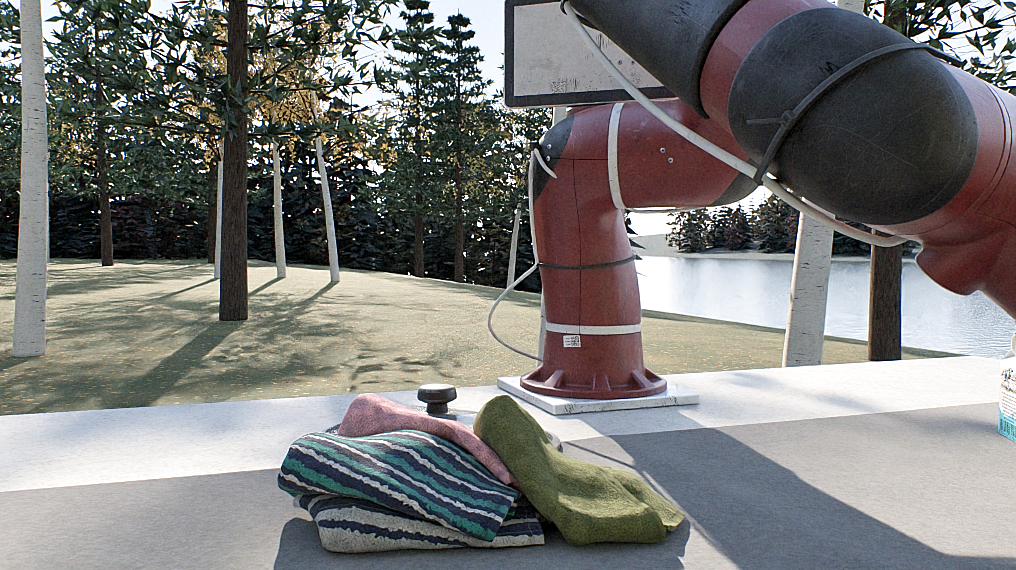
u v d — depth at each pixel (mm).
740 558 518
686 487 667
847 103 348
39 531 562
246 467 738
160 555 519
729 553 526
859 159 347
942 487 675
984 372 1328
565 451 790
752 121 356
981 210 366
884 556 519
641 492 589
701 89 419
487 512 531
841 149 351
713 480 683
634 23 457
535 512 570
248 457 773
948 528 575
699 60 411
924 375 1293
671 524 555
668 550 531
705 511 610
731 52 395
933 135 331
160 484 675
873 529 573
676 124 436
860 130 344
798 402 1061
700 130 877
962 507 622
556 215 1017
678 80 433
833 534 557
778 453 785
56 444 821
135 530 565
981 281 410
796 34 368
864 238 417
